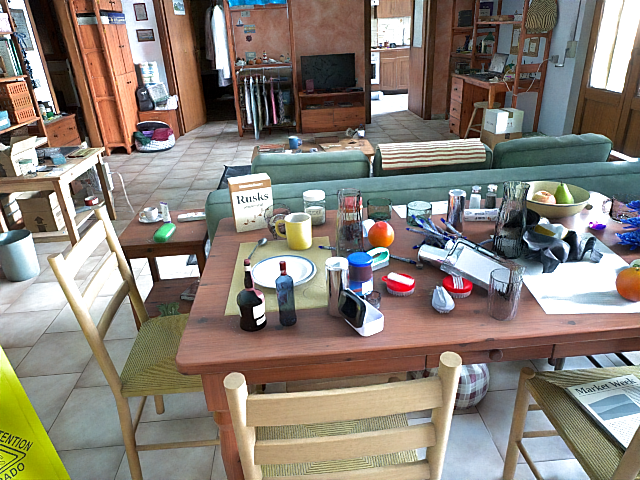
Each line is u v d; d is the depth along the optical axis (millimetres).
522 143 1918
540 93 4651
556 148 1911
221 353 954
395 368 1052
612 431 1067
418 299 1100
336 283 1005
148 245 1932
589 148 1914
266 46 6237
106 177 3586
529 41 4849
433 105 6726
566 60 4251
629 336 975
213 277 1250
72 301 1164
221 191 1788
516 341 960
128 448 1392
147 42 6118
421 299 1099
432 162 1868
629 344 1069
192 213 2166
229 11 5773
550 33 4414
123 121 5635
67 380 2011
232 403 695
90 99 5491
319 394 704
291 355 939
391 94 9315
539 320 1000
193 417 1781
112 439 1703
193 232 2018
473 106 5476
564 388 1212
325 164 1871
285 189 1759
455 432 1652
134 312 2080
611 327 967
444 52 6425
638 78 3518
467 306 1063
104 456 1636
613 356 1971
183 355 954
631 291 1016
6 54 3428
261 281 1182
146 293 2655
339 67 6182
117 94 5503
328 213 1632
